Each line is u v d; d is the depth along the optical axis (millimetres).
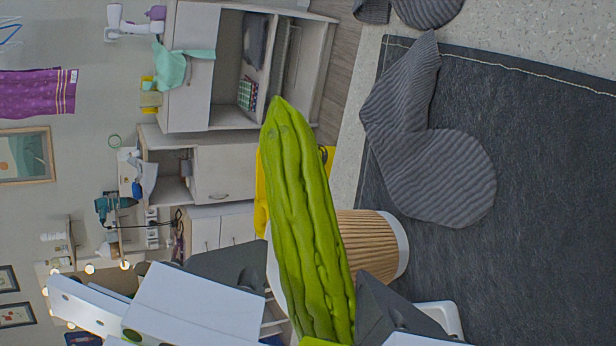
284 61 2083
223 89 2123
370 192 391
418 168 319
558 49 211
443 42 297
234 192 2081
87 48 1631
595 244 195
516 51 240
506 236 257
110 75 1761
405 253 342
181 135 1915
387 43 350
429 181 313
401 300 174
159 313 106
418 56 298
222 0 1881
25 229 1833
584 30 193
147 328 99
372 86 380
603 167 190
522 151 242
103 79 1750
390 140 339
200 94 1690
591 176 197
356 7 361
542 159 229
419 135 310
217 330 110
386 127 343
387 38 349
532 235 238
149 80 1712
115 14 1422
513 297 250
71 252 1863
